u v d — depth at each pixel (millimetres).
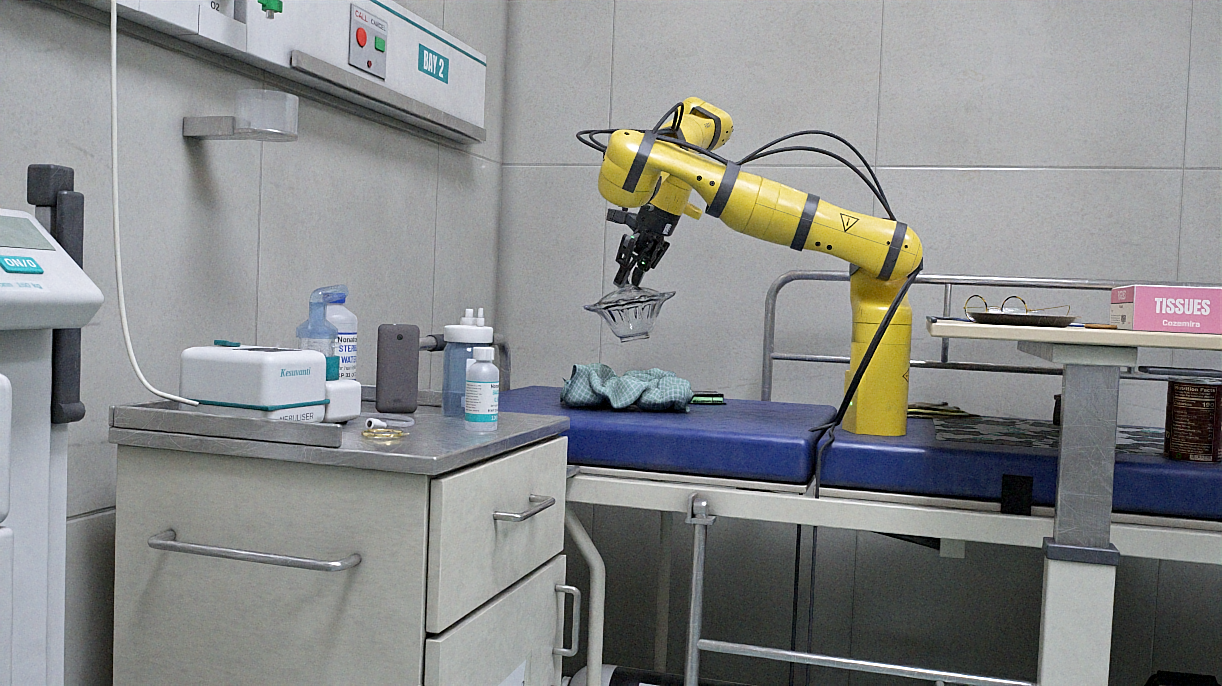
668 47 2343
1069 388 1310
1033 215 2134
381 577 1110
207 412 1194
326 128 1732
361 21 1725
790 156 2272
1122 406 2095
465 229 2284
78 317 945
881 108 2215
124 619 1208
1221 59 2029
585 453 1627
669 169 1565
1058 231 2121
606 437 1616
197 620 1179
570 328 2425
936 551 2204
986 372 2167
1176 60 2052
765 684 2314
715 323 2328
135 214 1319
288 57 1541
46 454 987
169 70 1364
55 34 1181
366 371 1901
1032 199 2134
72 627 1250
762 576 2311
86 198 1239
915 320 2206
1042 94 2124
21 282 878
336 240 1780
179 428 1167
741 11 2295
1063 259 2120
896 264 1574
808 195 1588
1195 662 2067
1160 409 2075
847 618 2260
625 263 1907
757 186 1576
